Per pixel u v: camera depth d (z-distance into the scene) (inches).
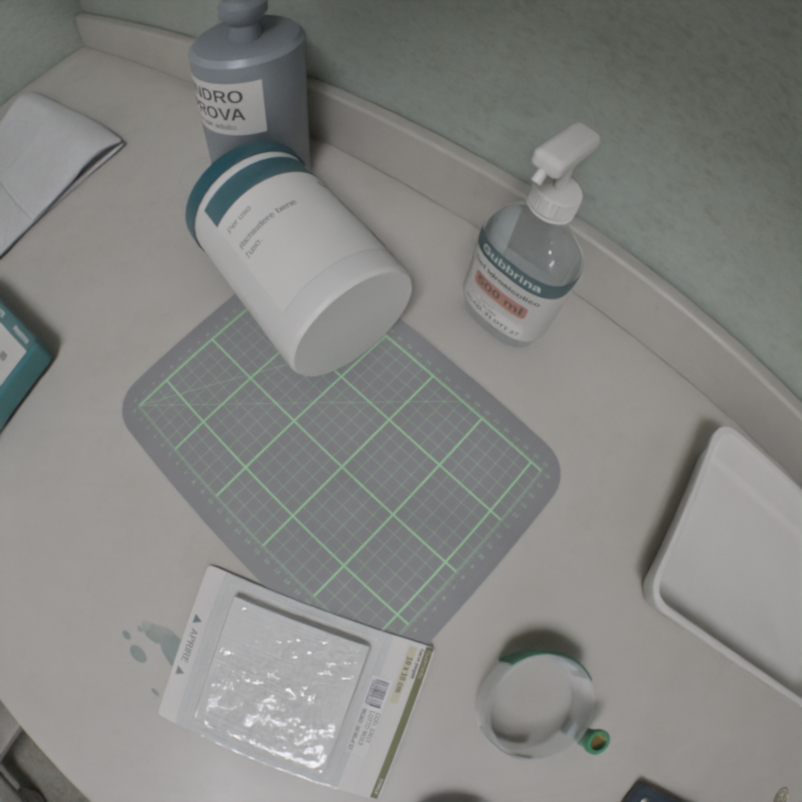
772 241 11.47
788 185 9.82
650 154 12.43
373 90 17.09
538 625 13.97
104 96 21.39
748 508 15.59
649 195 13.58
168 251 17.62
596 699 13.18
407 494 15.01
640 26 9.36
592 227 15.91
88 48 23.77
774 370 14.62
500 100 14.32
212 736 12.00
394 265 13.42
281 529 14.37
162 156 19.51
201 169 19.25
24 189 18.08
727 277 13.64
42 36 20.64
